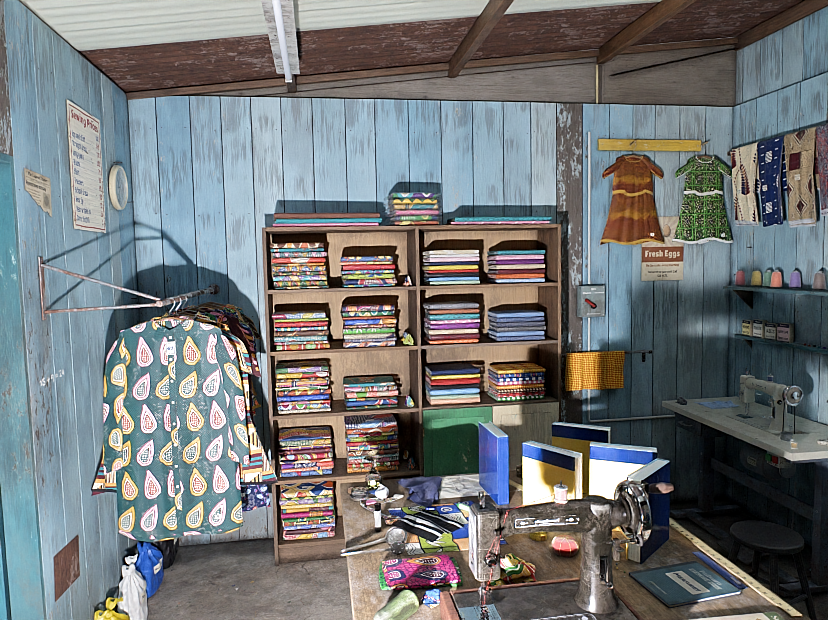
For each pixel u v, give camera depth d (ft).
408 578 5.276
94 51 9.318
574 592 4.707
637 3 10.522
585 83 12.835
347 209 12.229
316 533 11.565
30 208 7.400
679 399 12.740
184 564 11.453
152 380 8.295
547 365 12.448
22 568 7.293
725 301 13.609
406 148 12.266
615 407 13.394
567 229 12.917
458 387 11.744
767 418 11.503
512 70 12.576
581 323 13.124
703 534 12.244
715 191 13.122
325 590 10.458
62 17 8.057
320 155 12.023
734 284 13.454
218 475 8.545
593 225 12.998
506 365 12.400
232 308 11.118
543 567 5.513
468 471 11.692
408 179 12.319
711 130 13.250
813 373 11.349
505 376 11.874
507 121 12.543
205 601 10.181
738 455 13.490
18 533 7.256
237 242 11.902
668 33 12.476
